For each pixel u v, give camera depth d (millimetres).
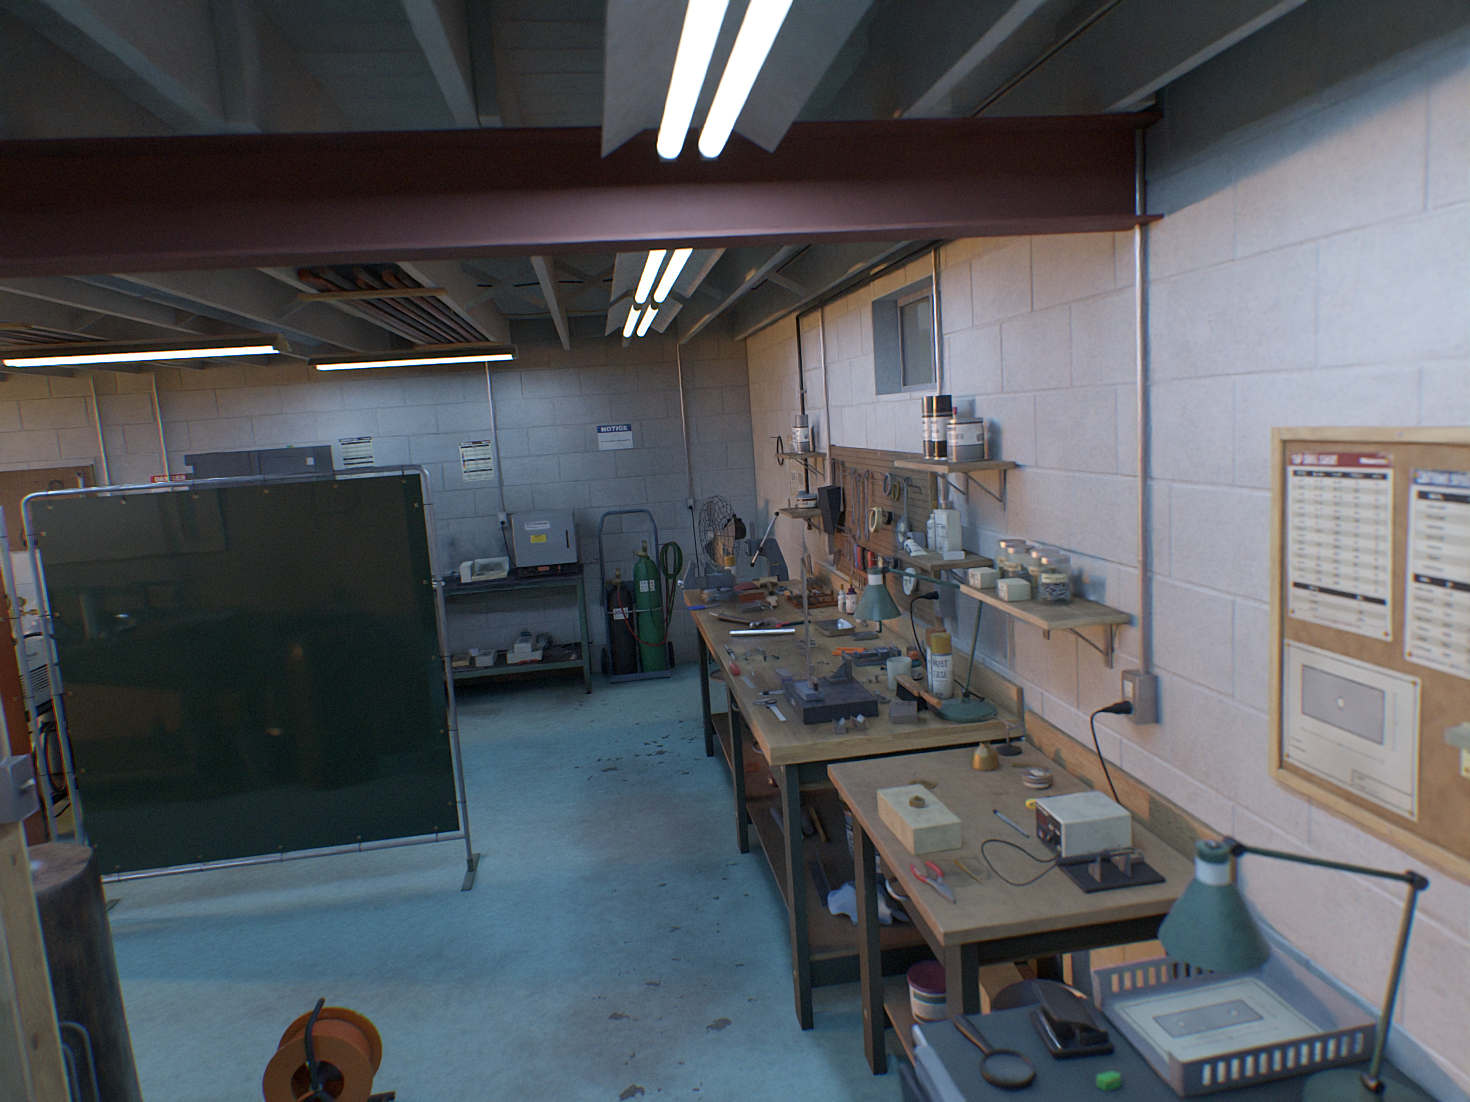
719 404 7092
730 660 3675
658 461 7075
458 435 6837
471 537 6917
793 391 5579
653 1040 2875
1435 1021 1437
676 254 2740
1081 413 2320
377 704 3913
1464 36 1255
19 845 1841
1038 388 2531
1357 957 1581
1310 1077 1494
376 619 3871
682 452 7094
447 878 4013
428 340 5562
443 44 1338
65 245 1692
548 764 5291
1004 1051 1584
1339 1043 1505
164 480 6576
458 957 3402
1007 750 2652
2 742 1817
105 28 1222
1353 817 1534
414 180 1766
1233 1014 1647
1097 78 1889
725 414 7112
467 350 5985
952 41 1556
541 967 3304
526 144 1783
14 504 6432
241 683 3822
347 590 3840
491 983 3229
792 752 2706
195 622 3767
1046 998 1615
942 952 1961
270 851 3920
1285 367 1628
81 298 3407
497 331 5830
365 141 1708
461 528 6920
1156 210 1951
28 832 3769
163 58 1377
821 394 4910
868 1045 2687
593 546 7080
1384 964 1525
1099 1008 1683
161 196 1706
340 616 3848
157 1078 2853
